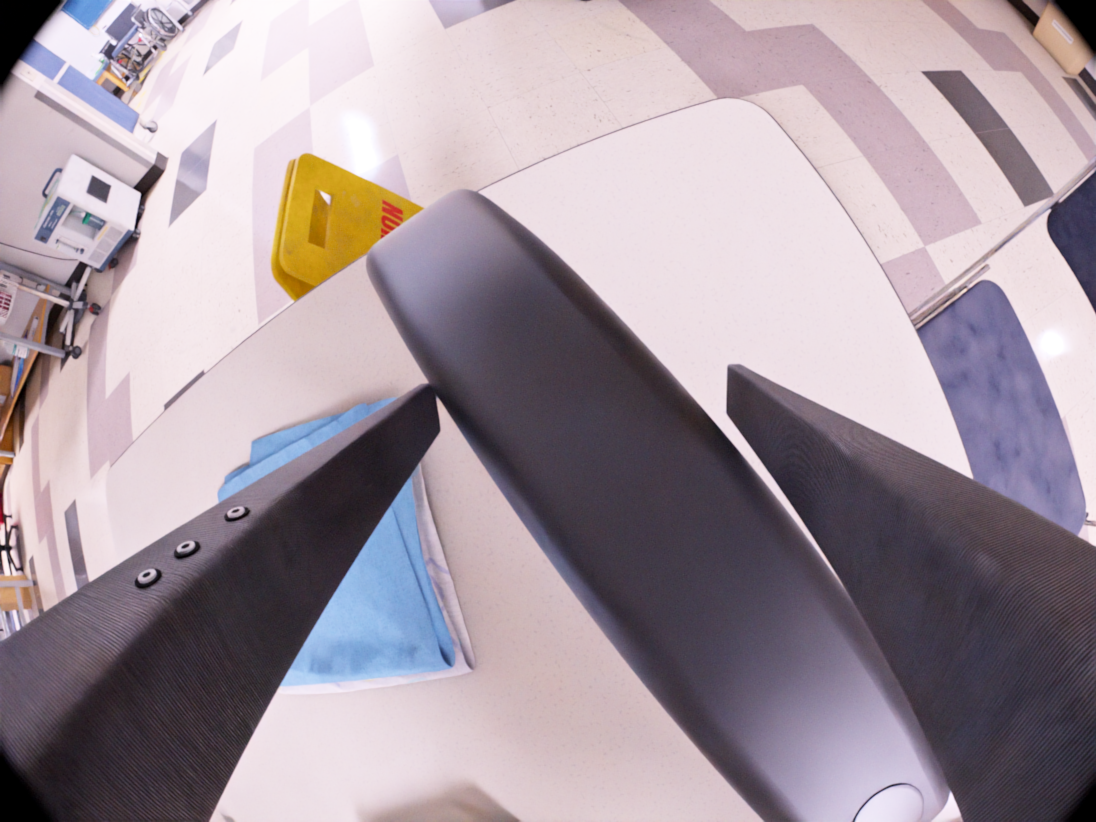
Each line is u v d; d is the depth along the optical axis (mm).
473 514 262
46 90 635
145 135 1864
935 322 478
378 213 658
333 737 262
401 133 1236
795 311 241
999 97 846
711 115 266
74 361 1630
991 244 843
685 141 267
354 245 605
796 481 69
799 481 67
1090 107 678
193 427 321
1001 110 843
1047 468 411
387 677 252
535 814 229
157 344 1381
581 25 1179
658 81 1092
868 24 986
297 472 59
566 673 240
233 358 318
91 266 1548
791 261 245
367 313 294
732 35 1073
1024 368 436
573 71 1150
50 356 1792
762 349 243
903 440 219
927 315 497
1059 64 722
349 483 68
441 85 1241
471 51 1246
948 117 897
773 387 83
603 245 268
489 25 1257
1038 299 790
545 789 231
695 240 258
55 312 1782
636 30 1137
